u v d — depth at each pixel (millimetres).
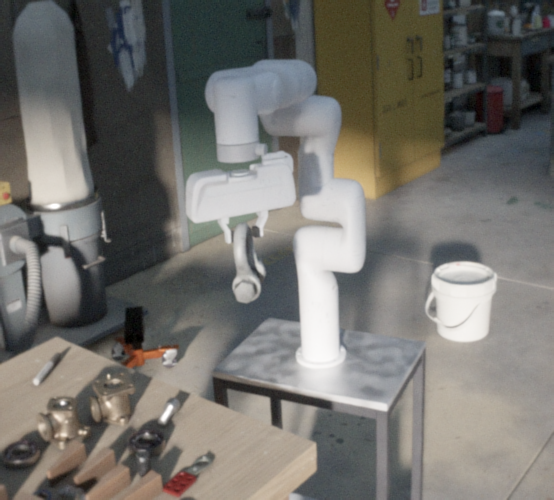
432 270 4468
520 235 4912
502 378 3278
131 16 4370
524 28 8068
